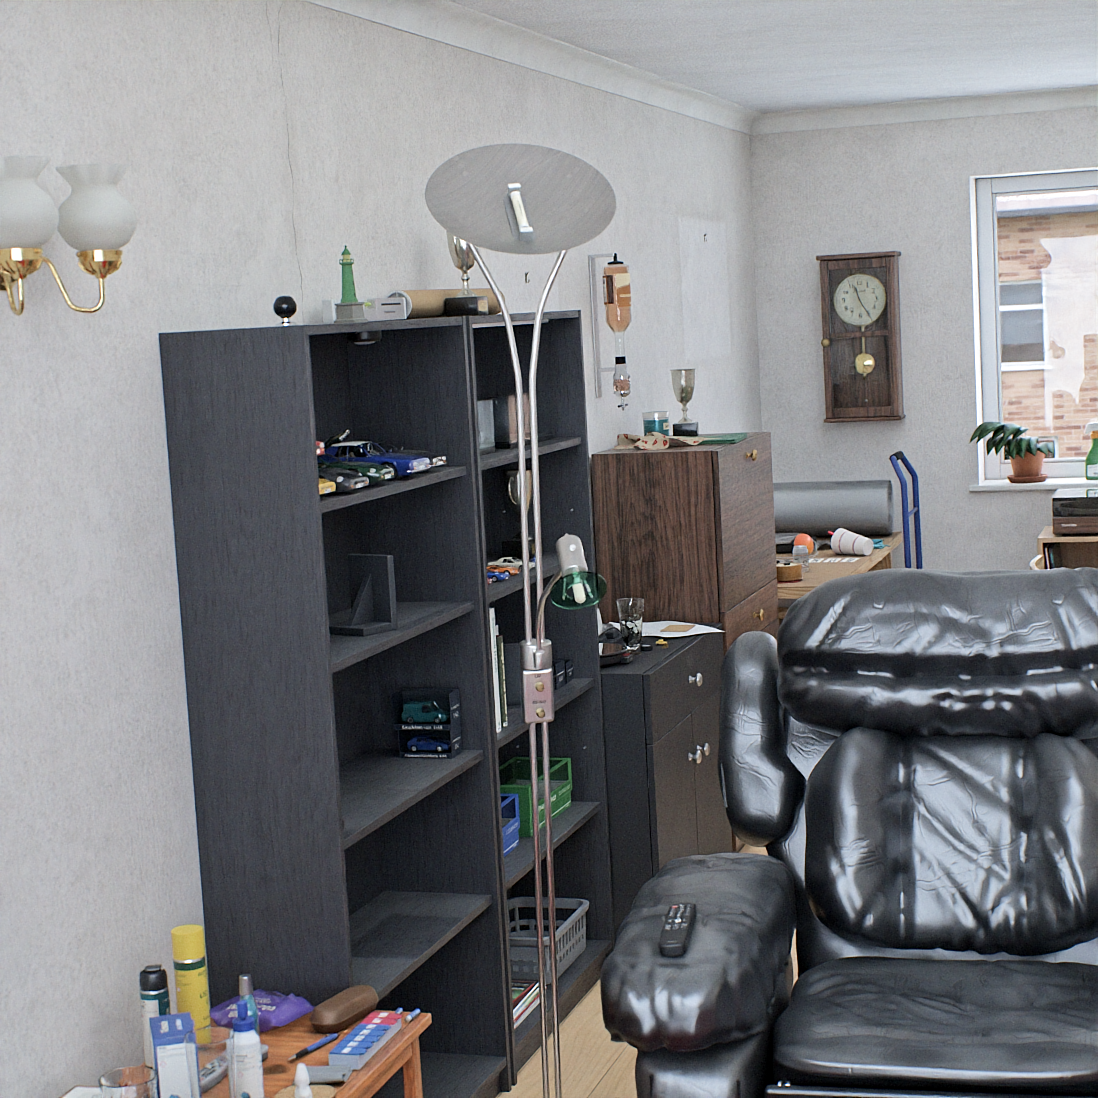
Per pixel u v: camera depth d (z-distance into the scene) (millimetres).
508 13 5024
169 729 3603
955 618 3732
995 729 3715
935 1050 3224
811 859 3728
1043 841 3603
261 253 3982
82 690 3330
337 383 4273
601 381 6140
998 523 8066
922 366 8080
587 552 5083
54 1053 3233
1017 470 8047
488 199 3607
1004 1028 3301
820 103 7810
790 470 8295
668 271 6936
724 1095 3210
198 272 3734
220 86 3829
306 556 3554
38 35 3238
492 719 4372
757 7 5160
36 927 3190
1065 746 3643
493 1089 4394
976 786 3714
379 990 3796
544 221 3578
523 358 5070
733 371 7841
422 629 4027
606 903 5186
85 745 3336
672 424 6496
